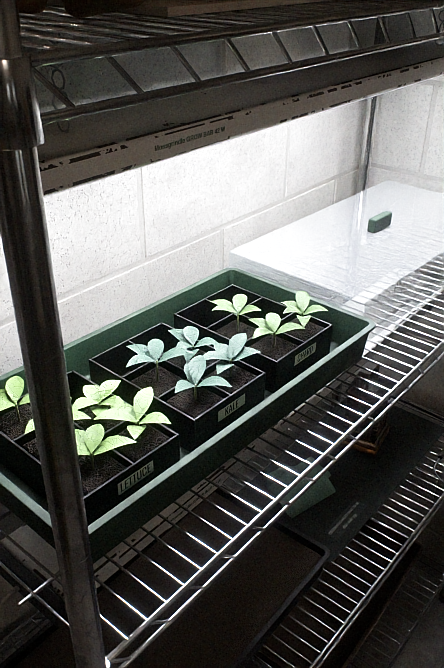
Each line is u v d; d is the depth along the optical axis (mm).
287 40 1198
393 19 1426
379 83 882
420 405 1666
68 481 427
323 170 1455
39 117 316
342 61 962
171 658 1024
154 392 806
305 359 915
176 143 621
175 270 1176
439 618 1846
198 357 809
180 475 697
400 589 1762
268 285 1046
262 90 771
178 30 402
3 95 299
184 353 809
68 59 331
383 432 1527
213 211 1202
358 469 1457
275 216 1367
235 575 1155
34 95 310
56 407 396
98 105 355
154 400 789
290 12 510
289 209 1400
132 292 1108
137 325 959
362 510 1352
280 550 1205
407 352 1743
